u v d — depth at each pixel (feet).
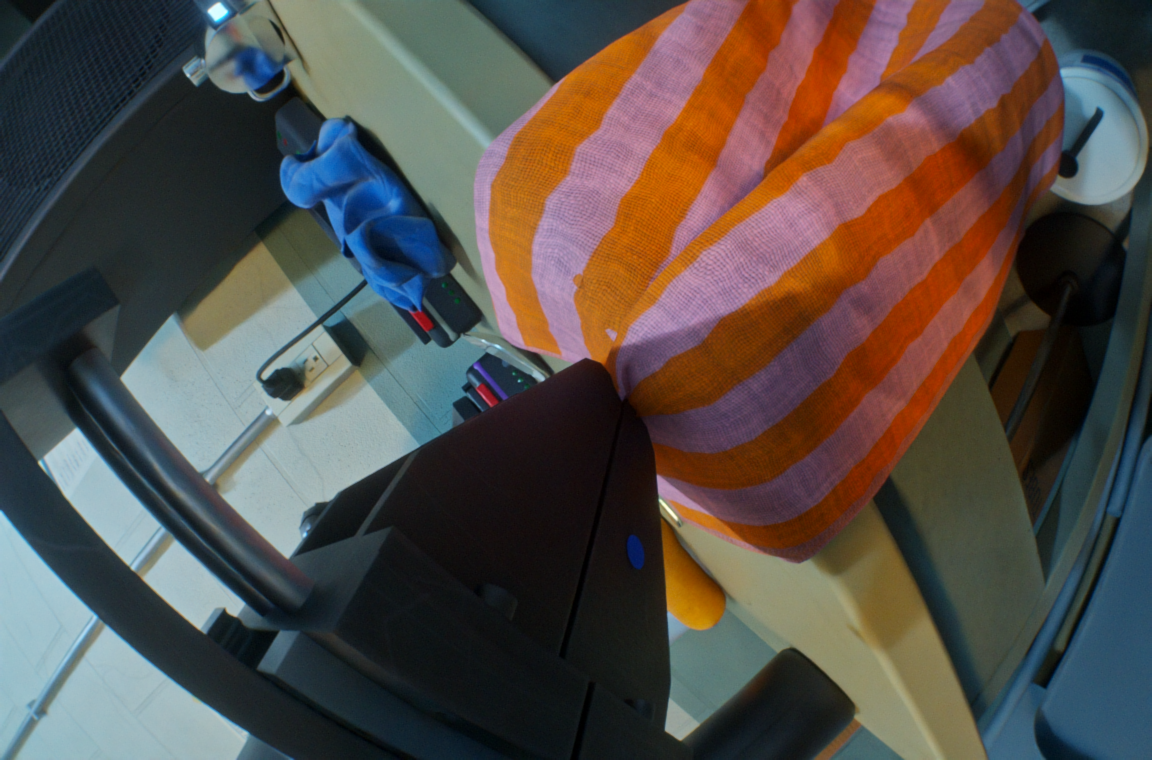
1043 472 1.762
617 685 0.223
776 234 0.296
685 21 0.321
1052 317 1.641
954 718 0.424
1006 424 1.537
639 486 0.334
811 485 0.353
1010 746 0.789
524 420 0.253
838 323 0.323
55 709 1.407
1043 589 0.593
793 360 0.323
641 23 0.451
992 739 0.851
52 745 1.367
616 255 0.330
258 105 1.002
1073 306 1.764
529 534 0.219
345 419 1.789
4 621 1.360
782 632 0.856
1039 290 1.964
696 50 0.322
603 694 0.180
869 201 0.290
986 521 0.542
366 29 0.320
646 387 0.353
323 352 1.635
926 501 0.514
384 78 0.389
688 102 0.325
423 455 0.187
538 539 0.222
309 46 0.544
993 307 0.388
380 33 0.315
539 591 0.207
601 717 0.172
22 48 0.603
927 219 0.306
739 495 0.367
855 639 0.423
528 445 0.247
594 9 0.442
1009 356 2.298
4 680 1.315
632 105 0.317
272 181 1.324
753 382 0.323
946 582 0.526
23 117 0.615
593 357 0.439
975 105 0.269
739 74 0.339
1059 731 0.652
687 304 0.314
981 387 0.535
